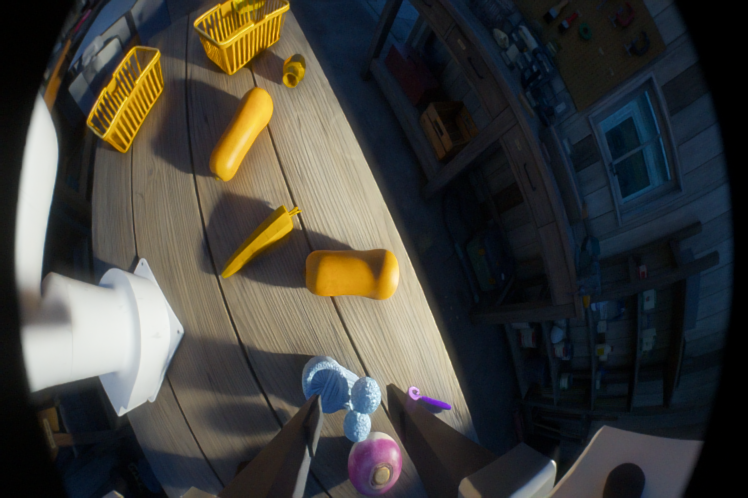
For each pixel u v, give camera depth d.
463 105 1.321
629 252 0.595
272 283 0.263
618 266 0.712
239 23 0.299
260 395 0.229
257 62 0.300
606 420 0.793
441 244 1.458
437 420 0.056
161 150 0.208
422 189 1.424
